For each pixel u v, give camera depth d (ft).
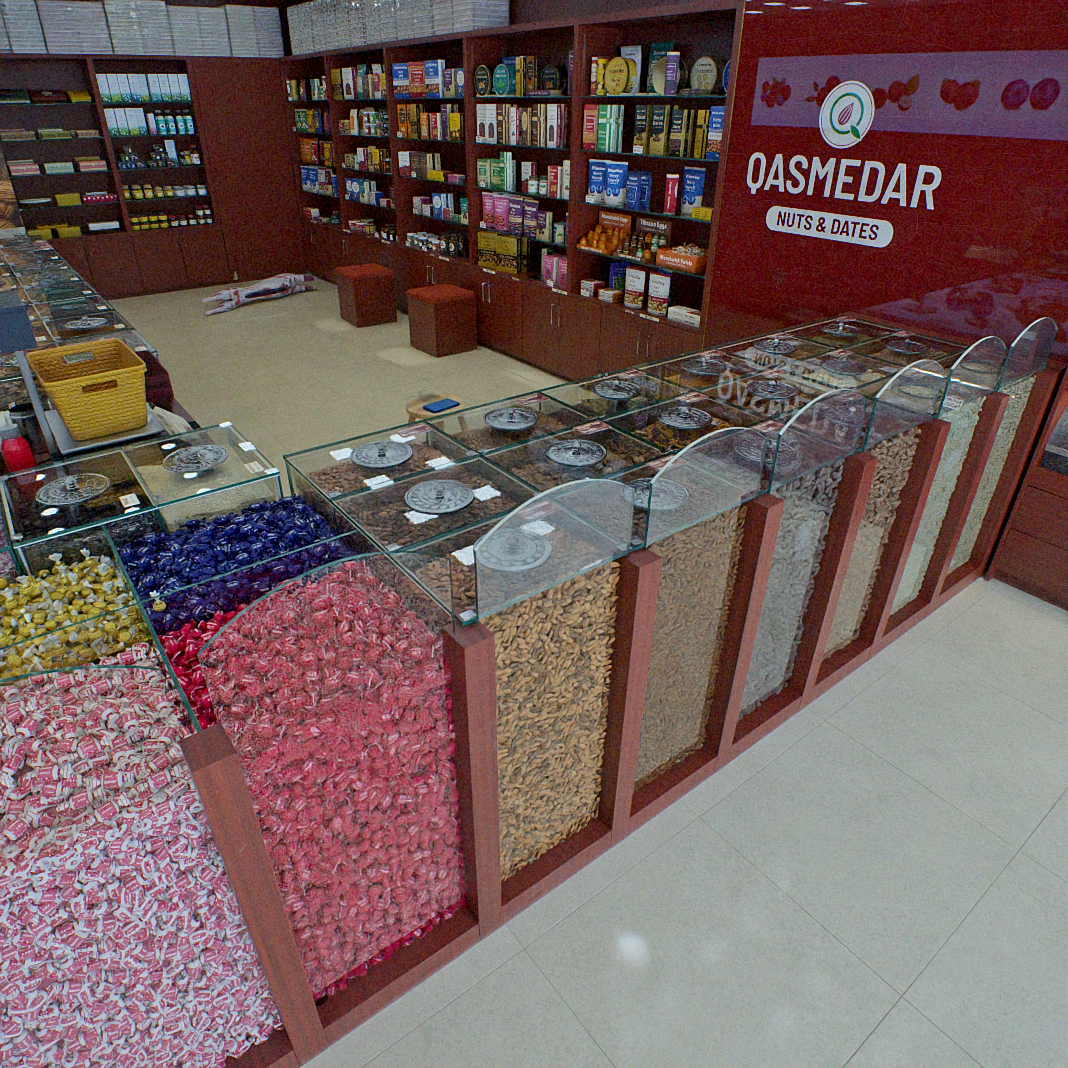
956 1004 5.204
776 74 10.586
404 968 5.181
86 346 7.022
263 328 20.972
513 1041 5.007
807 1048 4.964
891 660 8.553
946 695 8.038
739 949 5.580
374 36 19.098
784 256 11.438
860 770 7.120
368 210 24.125
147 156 23.865
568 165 14.782
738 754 7.253
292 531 5.288
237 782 3.476
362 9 19.133
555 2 15.114
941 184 9.284
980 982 5.338
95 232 23.166
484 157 17.476
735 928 5.728
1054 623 9.180
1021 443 8.958
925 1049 4.945
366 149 21.535
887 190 9.855
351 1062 4.876
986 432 7.939
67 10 20.255
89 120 22.491
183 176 24.760
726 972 5.427
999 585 9.919
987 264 9.148
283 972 4.297
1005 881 6.062
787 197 11.078
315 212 25.931
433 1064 4.874
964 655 8.633
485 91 16.148
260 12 23.186
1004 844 6.377
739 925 5.749
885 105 9.520
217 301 23.871
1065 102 7.962
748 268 12.040
